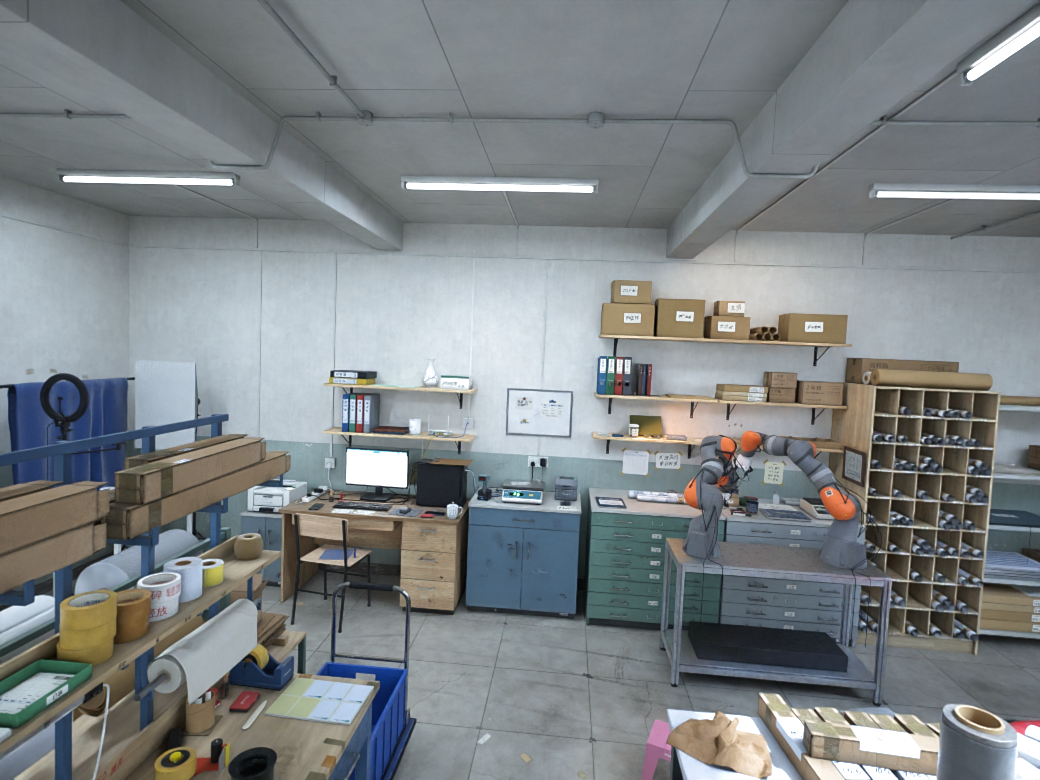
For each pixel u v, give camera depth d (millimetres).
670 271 4711
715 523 3618
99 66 1750
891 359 4349
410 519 4271
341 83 2318
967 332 4537
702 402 4747
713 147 2844
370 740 2100
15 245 4081
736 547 3812
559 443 4870
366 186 3816
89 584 1787
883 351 4600
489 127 2709
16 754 1469
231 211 4749
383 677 2805
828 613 4101
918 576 4081
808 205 3822
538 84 2252
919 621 4206
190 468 1548
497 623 4255
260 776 1548
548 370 4844
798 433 4693
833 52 1736
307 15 1846
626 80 2189
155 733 1711
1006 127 2474
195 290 5080
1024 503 4570
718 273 4679
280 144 2817
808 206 3847
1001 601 4214
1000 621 4219
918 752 1699
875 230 4405
